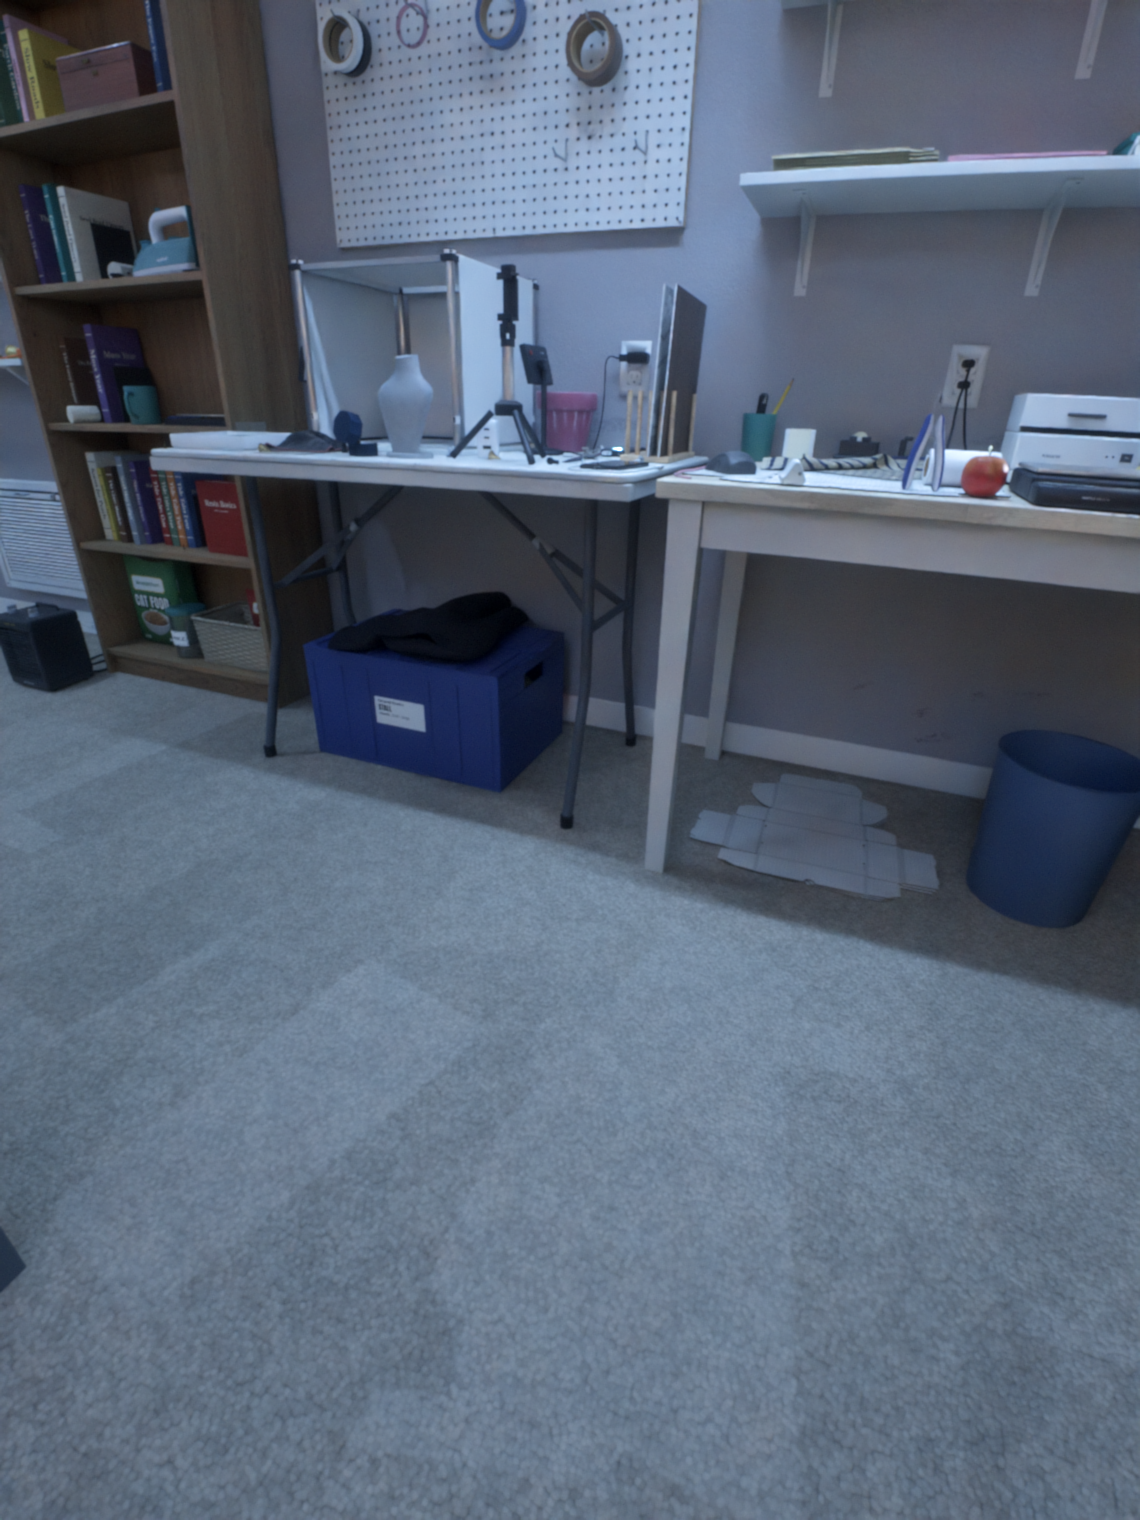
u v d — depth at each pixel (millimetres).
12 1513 558
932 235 1315
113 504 2102
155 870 1373
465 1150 875
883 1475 602
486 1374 666
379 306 1659
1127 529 880
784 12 1255
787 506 1022
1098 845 1187
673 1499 587
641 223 1466
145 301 1988
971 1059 1017
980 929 1279
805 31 1256
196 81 1472
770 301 1460
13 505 2572
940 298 1351
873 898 1349
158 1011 1057
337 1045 1013
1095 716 1554
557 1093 953
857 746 1780
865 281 1385
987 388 1384
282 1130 891
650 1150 882
